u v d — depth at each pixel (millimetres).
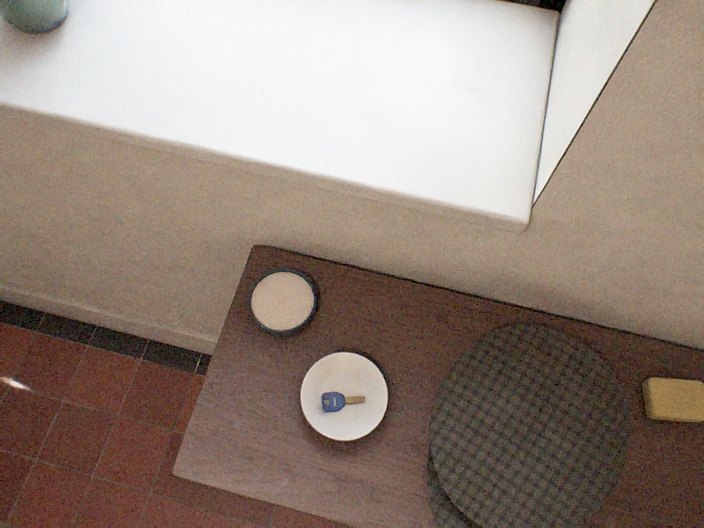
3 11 634
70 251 1127
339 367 739
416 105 644
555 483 650
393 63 668
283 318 758
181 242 941
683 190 525
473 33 690
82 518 1402
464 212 596
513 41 685
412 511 683
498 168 611
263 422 722
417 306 789
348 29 689
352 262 843
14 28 680
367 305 788
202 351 1555
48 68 656
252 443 711
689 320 743
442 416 683
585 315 806
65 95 641
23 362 1557
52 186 870
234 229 844
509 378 682
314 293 768
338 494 689
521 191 600
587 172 536
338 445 712
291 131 626
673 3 369
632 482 700
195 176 731
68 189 865
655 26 386
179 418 1504
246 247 892
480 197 596
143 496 1425
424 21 696
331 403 720
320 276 805
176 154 638
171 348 1580
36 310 1618
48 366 1553
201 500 1423
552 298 785
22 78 650
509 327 712
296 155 614
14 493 1423
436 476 691
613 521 682
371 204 684
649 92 436
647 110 452
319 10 701
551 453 656
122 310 1441
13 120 720
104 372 1549
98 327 1600
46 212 973
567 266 698
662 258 631
